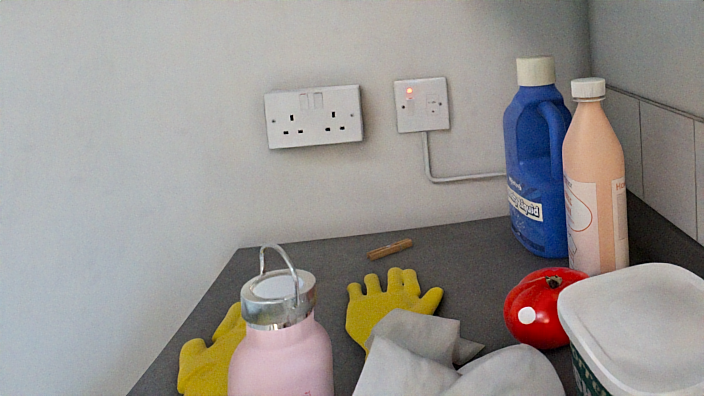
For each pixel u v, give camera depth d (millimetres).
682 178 631
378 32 845
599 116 616
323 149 812
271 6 793
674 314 410
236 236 765
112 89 716
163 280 730
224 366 465
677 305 423
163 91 738
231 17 773
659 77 701
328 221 811
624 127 800
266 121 751
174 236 736
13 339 679
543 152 777
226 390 437
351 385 464
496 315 587
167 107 739
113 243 711
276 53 794
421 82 856
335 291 641
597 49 923
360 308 567
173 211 737
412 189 855
